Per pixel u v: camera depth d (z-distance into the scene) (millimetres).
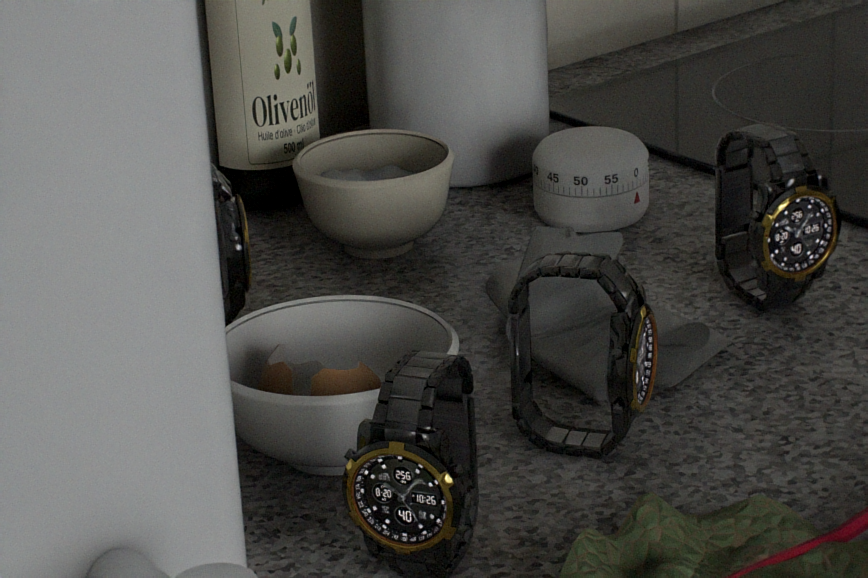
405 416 879
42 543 585
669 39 1553
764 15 1591
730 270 1162
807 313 1134
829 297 1150
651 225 1249
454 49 1281
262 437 977
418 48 1285
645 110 1404
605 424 1035
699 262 1199
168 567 612
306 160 1237
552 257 989
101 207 567
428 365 893
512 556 931
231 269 1116
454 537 894
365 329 1052
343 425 963
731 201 1152
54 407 575
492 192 1307
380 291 1185
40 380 571
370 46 1313
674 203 1277
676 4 1561
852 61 1470
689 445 1012
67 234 563
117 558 594
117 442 590
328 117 1408
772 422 1029
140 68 563
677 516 915
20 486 576
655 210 1269
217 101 1274
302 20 1265
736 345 1104
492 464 1005
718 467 992
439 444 874
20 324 562
